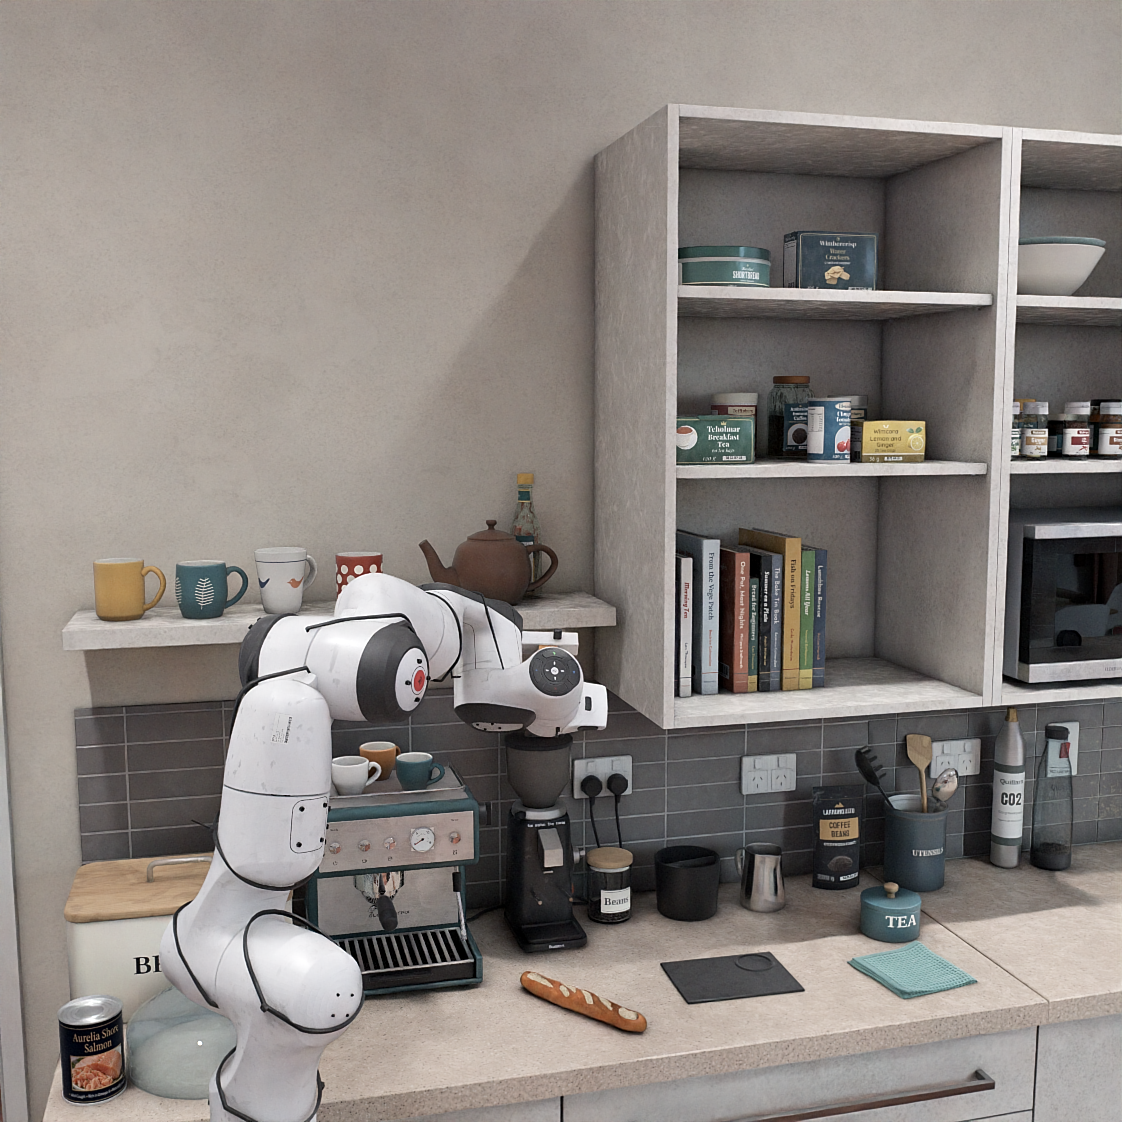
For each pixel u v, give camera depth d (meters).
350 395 2.212
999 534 2.120
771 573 2.168
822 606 2.208
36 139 2.037
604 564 2.292
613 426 2.212
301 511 2.213
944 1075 1.981
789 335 2.392
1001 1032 2.000
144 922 1.904
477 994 2.018
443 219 2.219
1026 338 2.523
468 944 2.092
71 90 2.042
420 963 2.016
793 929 2.270
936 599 2.281
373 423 2.228
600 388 2.282
